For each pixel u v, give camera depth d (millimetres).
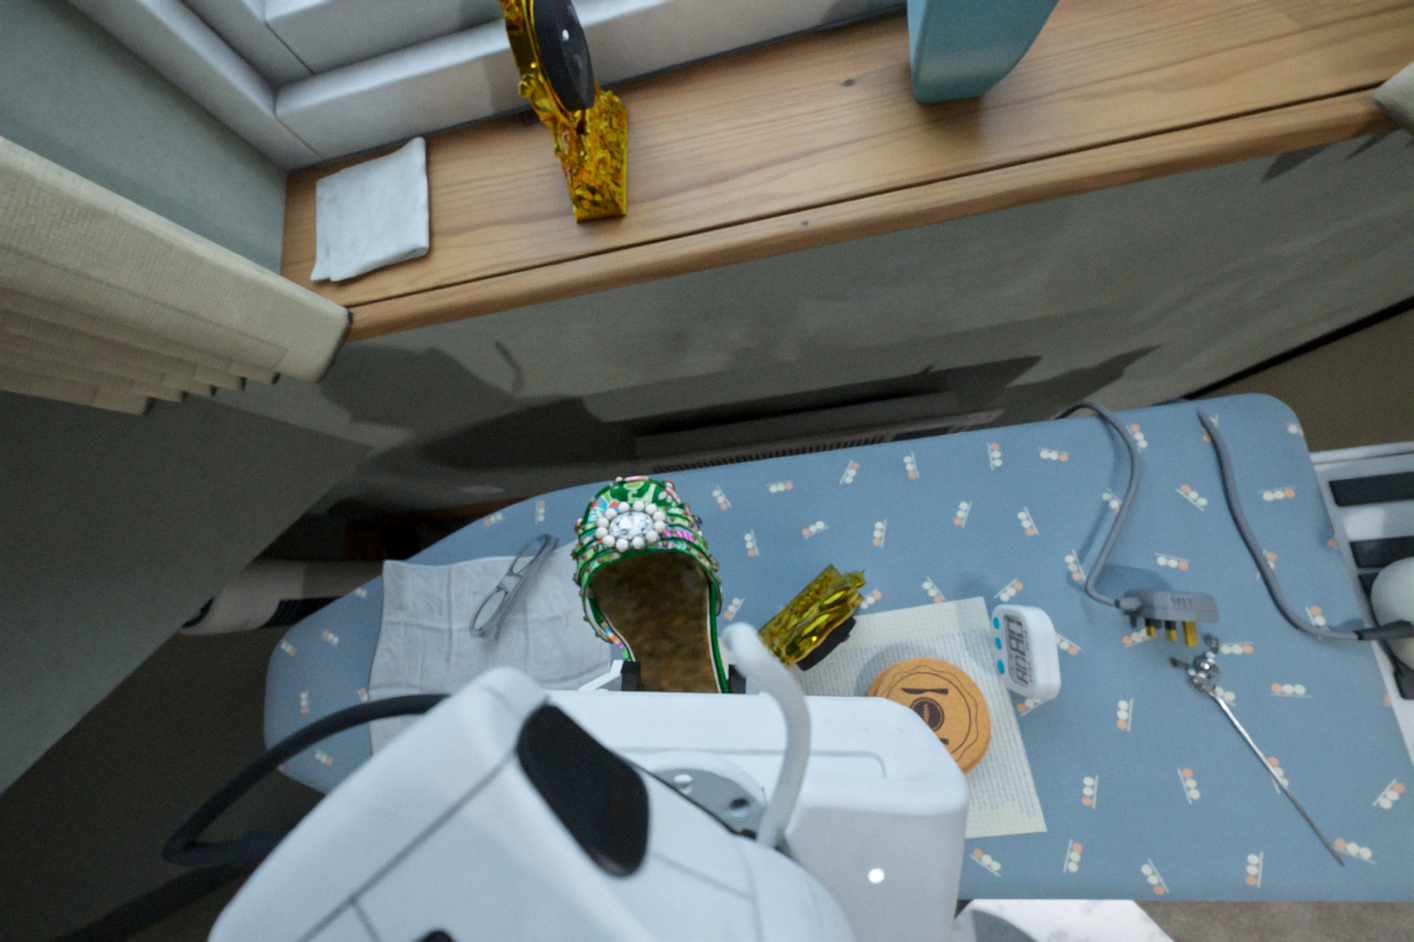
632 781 89
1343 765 378
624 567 312
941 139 360
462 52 391
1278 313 654
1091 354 734
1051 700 419
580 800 78
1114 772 403
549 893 67
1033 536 443
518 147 429
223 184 416
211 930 893
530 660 506
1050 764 412
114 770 925
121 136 351
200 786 1050
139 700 972
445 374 586
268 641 1221
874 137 370
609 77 415
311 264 449
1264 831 380
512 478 1146
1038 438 456
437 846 70
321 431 728
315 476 711
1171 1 346
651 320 511
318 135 439
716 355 609
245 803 1129
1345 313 677
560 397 692
